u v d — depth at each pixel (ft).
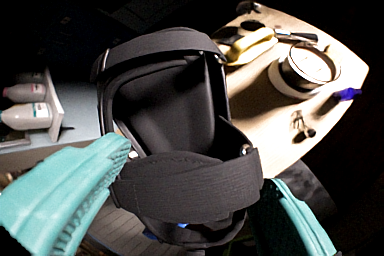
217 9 3.218
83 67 2.638
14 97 0.595
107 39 2.345
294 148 0.913
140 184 0.173
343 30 1.741
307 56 0.506
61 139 1.109
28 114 0.634
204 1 2.409
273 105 0.929
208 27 3.619
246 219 1.512
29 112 0.647
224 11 3.275
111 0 1.684
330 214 1.087
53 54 1.543
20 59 0.816
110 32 2.175
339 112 0.752
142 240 3.195
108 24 1.867
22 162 0.639
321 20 2.024
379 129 2.154
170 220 0.183
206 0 2.376
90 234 2.231
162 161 0.197
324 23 2.040
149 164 0.201
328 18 1.776
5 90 0.443
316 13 1.921
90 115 1.856
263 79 0.921
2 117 0.379
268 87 0.920
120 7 1.452
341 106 0.737
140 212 0.169
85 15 1.145
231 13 3.227
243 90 0.979
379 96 1.956
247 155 0.171
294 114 0.887
